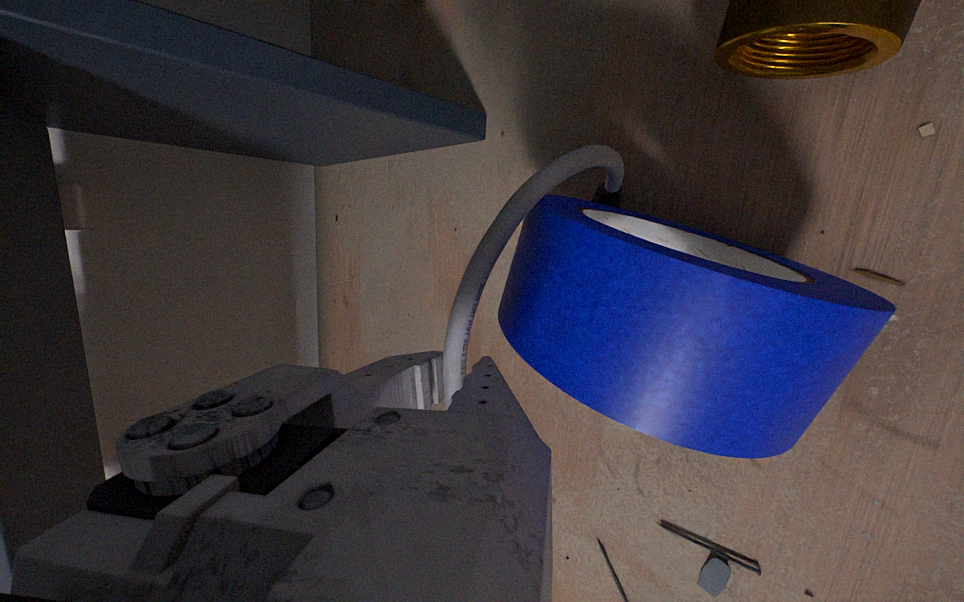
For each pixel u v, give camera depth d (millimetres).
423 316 385
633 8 203
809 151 157
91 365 456
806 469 167
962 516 135
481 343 322
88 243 433
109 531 51
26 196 265
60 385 294
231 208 516
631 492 231
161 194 466
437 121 264
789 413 102
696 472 202
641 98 205
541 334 121
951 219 131
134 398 490
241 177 517
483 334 319
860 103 145
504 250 292
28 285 243
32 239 266
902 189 139
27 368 221
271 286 569
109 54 169
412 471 52
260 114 261
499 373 110
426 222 366
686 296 92
